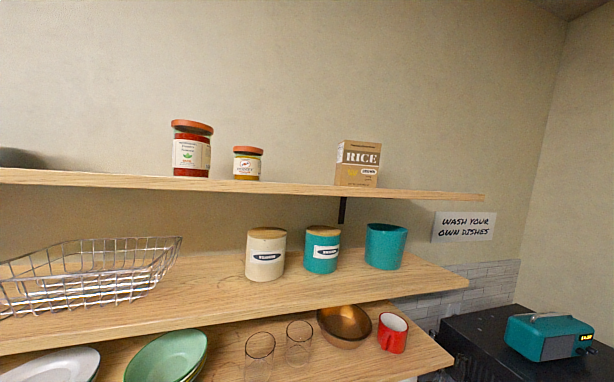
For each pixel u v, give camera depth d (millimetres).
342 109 629
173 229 530
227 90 527
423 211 782
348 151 489
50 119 433
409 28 664
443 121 756
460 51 738
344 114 633
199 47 497
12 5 396
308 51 576
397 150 710
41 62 418
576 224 833
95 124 456
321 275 463
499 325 731
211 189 287
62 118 438
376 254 518
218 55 511
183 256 545
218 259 524
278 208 608
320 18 574
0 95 406
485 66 784
